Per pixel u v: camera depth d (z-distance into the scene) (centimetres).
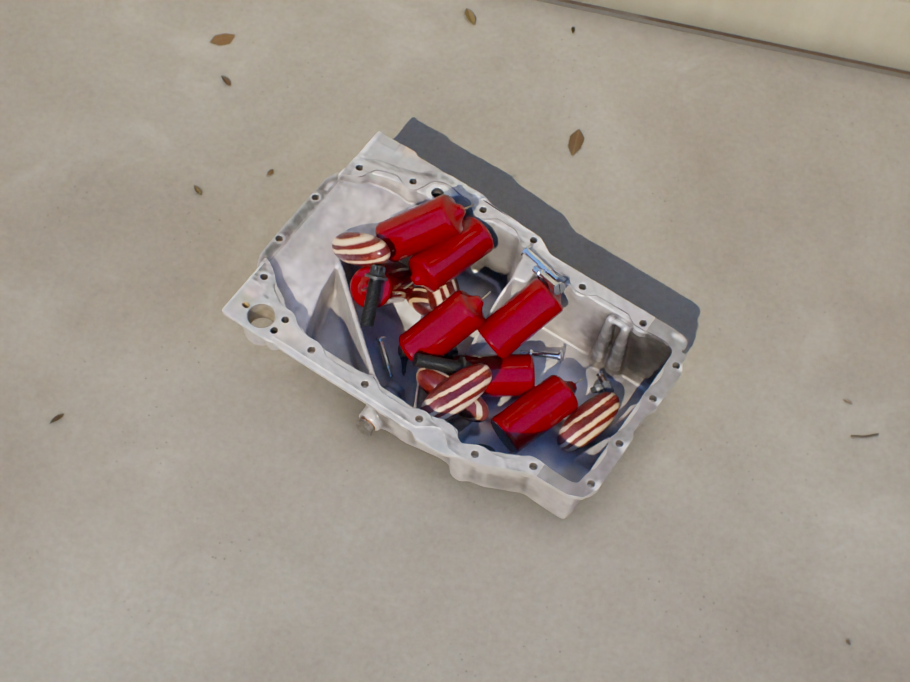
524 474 176.7
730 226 206.2
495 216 191.3
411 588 181.5
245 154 207.5
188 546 182.4
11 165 204.9
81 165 205.4
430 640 178.8
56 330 194.3
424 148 209.3
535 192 207.0
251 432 189.4
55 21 215.8
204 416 190.0
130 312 196.0
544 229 204.5
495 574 182.8
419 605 180.6
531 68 216.2
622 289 201.0
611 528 186.1
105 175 204.9
